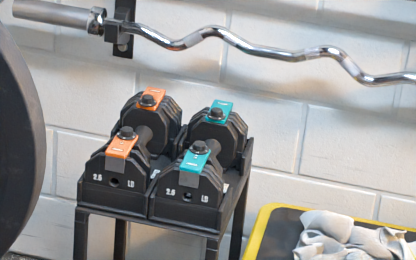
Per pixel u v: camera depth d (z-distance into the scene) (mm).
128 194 2397
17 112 1165
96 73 2797
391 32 2574
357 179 2763
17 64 1155
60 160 2938
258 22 2634
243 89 2727
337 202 2805
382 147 2708
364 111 2680
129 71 2775
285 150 2772
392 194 2764
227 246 2942
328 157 2754
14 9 2649
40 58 2814
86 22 2621
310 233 2613
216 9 2643
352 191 2782
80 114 2862
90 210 2427
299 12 2599
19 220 1228
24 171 1197
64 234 3044
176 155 2596
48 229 3049
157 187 2380
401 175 2730
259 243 2647
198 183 2348
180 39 2610
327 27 2601
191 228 2391
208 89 2744
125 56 2745
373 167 2738
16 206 1220
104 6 2706
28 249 3096
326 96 2680
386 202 2773
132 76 2778
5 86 1154
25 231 3070
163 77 2761
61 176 2961
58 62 2807
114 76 2789
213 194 2353
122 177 2386
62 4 2647
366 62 2617
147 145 2594
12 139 1181
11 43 1156
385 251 2560
